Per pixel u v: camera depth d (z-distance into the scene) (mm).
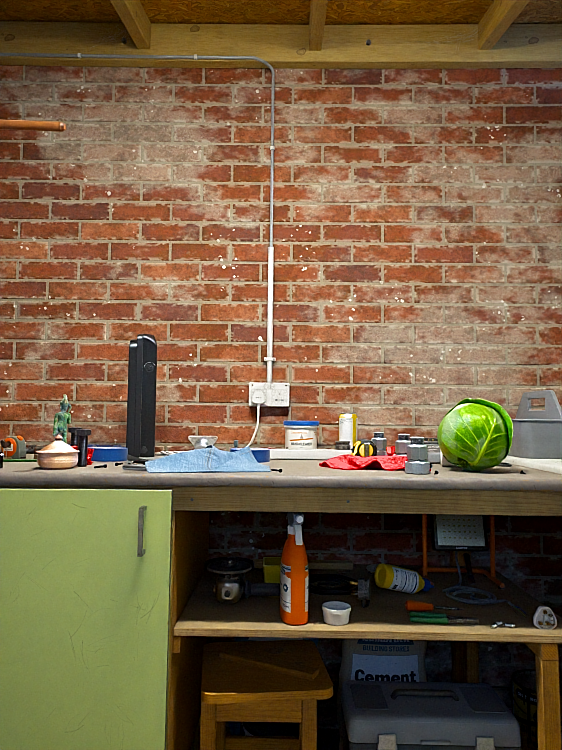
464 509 1345
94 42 2196
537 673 1357
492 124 2213
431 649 2087
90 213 2203
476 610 1495
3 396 2161
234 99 2229
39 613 1319
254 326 2169
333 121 2217
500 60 2176
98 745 1300
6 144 2223
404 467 1487
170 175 2212
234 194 2203
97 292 2182
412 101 2222
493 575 1751
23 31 2201
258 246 2188
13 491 1338
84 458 1509
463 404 1505
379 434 1875
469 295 2169
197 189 2206
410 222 2190
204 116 2225
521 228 2183
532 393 1964
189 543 1565
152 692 1306
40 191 2211
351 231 2189
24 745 1301
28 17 2182
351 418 2038
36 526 1332
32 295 2184
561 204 2191
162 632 1314
